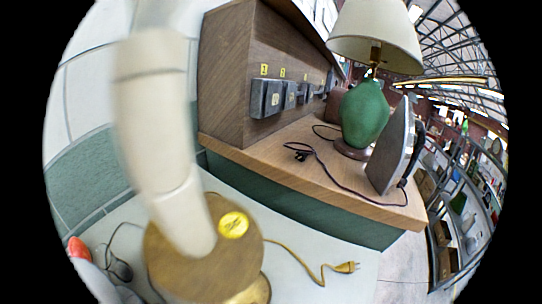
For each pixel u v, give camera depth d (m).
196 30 0.303
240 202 0.358
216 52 0.316
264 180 0.412
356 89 0.365
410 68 0.299
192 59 0.348
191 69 0.362
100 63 0.101
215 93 0.370
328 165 0.377
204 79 0.373
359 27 0.215
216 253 0.059
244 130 0.372
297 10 0.257
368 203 0.260
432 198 1.108
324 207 0.345
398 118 0.239
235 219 0.080
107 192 0.198
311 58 0.620
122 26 0.101
